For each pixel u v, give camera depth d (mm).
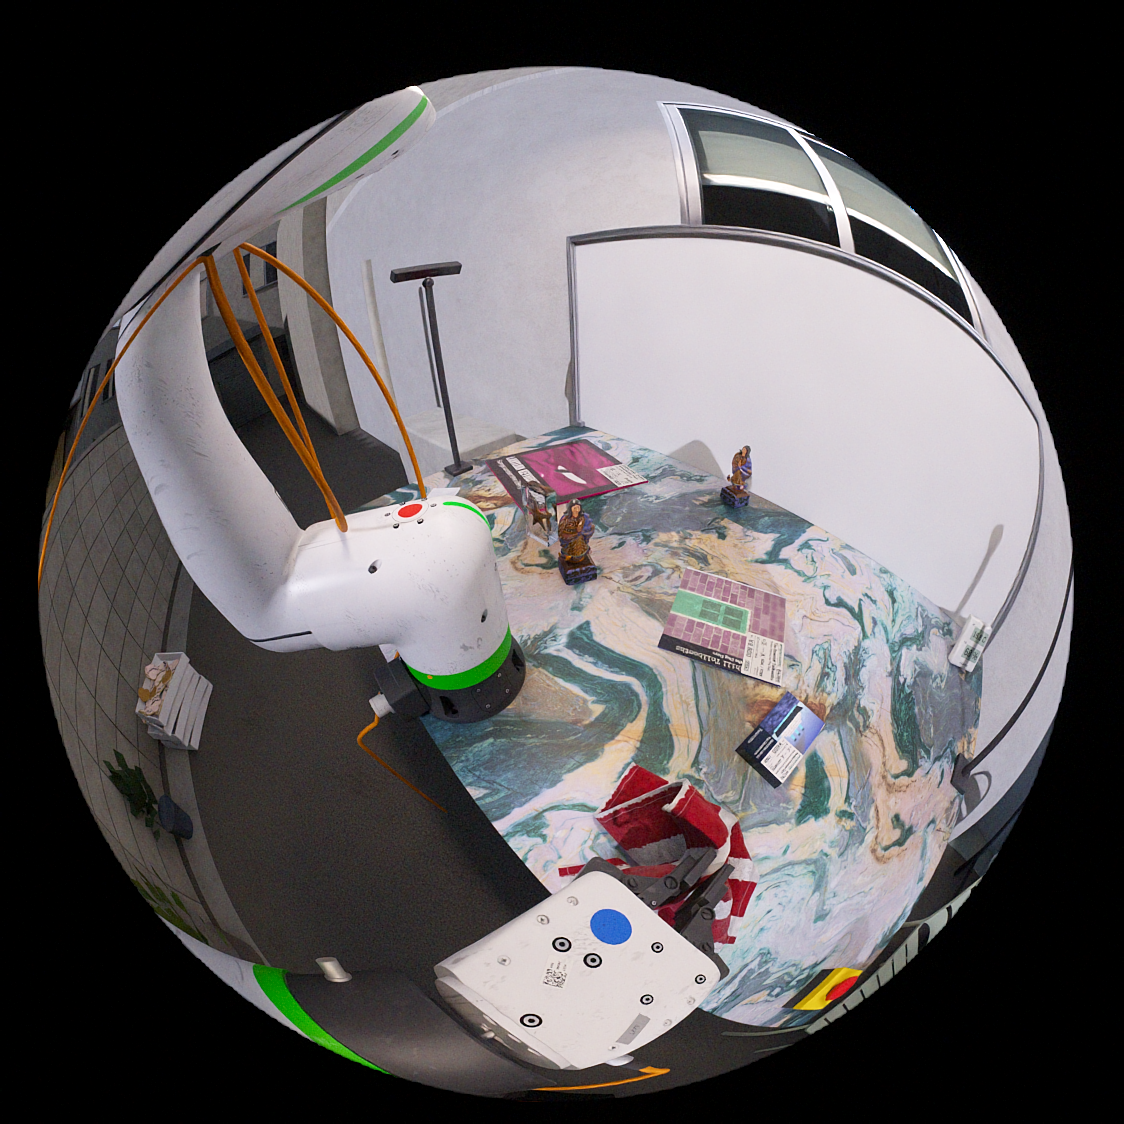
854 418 510
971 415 258
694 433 851
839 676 423
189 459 160
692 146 317
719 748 377
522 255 955
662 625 521
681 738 393
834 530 664
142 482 1542
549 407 1318
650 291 701
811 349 505
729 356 661
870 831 250
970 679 343
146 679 918
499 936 96
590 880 135
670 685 447
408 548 285
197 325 114
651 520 721
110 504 930
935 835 185
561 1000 68
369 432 3722
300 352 4329
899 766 298
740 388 686
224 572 220
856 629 480
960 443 317
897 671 407
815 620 504
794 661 453
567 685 458
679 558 630
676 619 525
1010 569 266
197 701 1095
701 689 439
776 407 643
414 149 730
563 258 862
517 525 727
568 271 809
